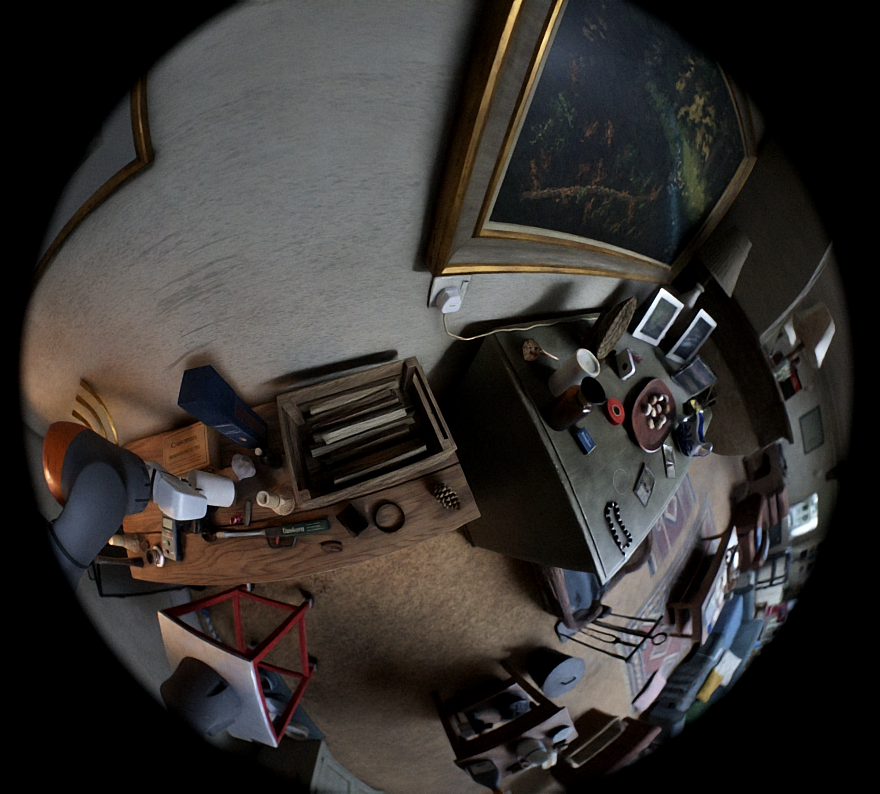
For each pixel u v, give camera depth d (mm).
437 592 1019
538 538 569
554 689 535
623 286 794
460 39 105
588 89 154
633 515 424
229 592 582
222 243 230
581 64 115
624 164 287
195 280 243
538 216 384
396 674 718
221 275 267
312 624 789
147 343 251
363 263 380
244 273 288
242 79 70
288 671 491
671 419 589
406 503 530
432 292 494
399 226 344
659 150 241
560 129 227
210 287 269
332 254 340
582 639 890
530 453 552
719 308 615
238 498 436
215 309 305
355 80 134
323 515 476
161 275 195
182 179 123
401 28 82
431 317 579
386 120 194
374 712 529
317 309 421
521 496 621
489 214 349
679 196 367
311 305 407
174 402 403
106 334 164
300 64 90
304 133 170
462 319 632
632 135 221
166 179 106
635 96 141
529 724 293
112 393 241
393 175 267
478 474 867
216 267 252
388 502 523
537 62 120
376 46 100
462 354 801
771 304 323
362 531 478
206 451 410
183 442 397
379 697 606
